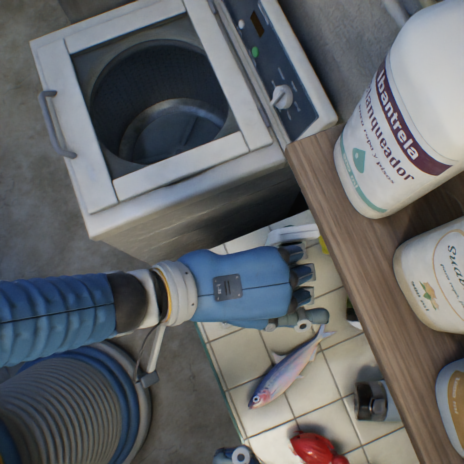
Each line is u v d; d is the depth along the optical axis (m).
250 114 0.928
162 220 1.006
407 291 0.357
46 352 0.389
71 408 1.174
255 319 0.581
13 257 1.797
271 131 0.937
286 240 0.682
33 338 0.358
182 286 0.517
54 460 1.018
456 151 0.218
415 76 0.216
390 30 0.640
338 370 0.856
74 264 1.789
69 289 0.409
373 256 0.379
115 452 1.415
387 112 0.257
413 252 0.328
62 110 0.936
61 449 1.055
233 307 0.561
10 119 1.925
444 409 0.338
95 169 0.907
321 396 0.846
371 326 0.367
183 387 1.688
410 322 0.367
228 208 1.154
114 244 1.040
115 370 1.522
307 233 0.681
